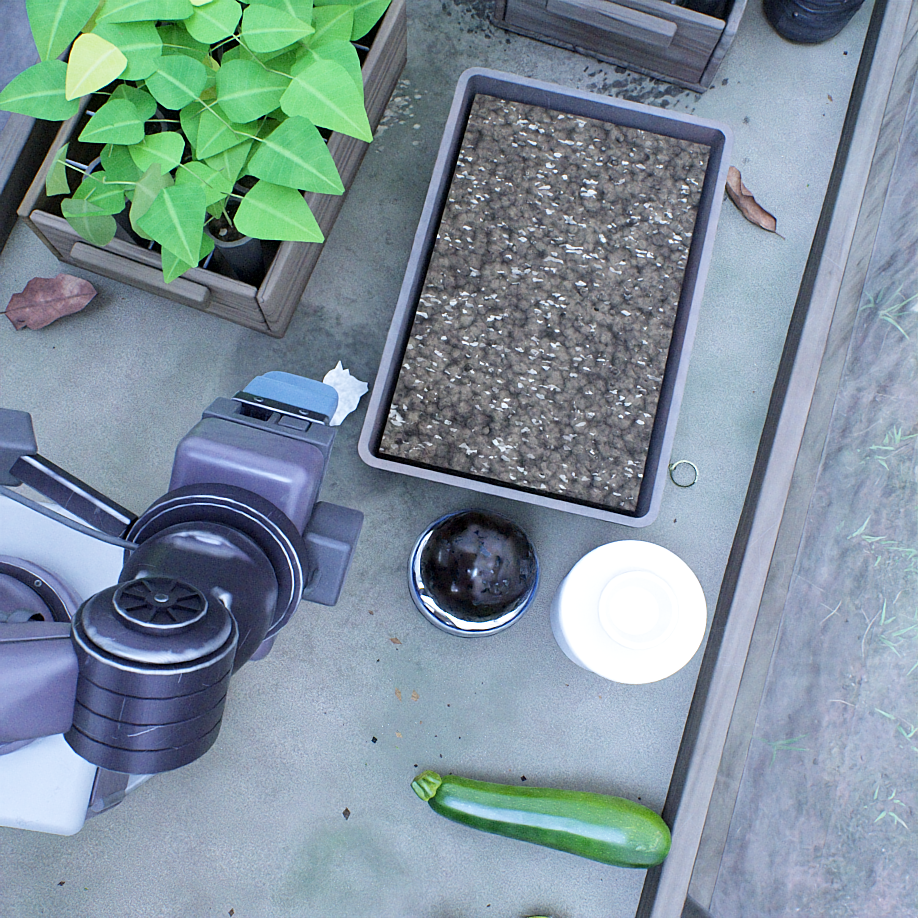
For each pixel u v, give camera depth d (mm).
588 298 834
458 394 811
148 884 769
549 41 931
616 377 819
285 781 790
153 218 662
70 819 609
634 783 801
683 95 934
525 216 848
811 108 936
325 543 392
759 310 894
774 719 1592
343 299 875
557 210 851
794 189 915
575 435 808
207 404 853
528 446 805
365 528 832
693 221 855
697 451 860
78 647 289
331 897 773
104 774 645
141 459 840
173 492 371
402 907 774
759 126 929
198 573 334
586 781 801
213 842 778
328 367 863
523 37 940
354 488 840
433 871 780
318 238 669
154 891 768
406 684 808
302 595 379
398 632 816
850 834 1558
